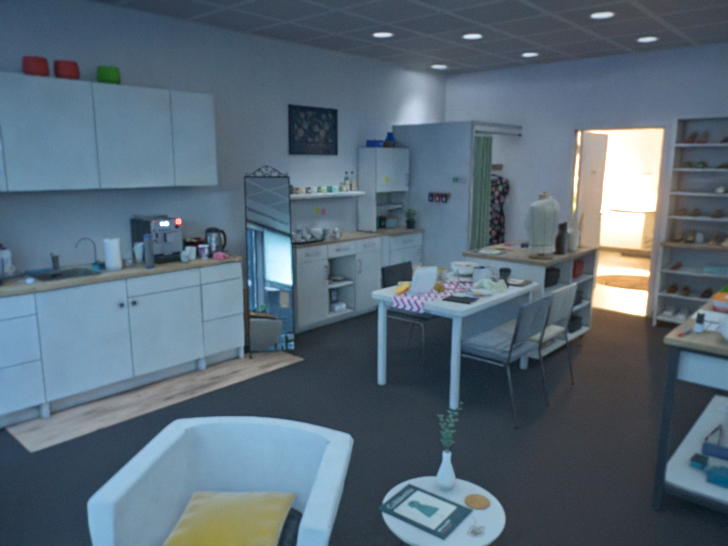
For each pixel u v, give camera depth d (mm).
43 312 3658
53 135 3841
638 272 8932
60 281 3757
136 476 1879
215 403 4033
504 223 7305
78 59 4184
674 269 5837
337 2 4198
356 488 2992
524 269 4744
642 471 3170
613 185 10800
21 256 4070
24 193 4032
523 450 3395
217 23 4856
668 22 4750
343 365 4797
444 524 1961
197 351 4566
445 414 3874
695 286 5984
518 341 3647
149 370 4271
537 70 6811
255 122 5433
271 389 4285
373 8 4358
